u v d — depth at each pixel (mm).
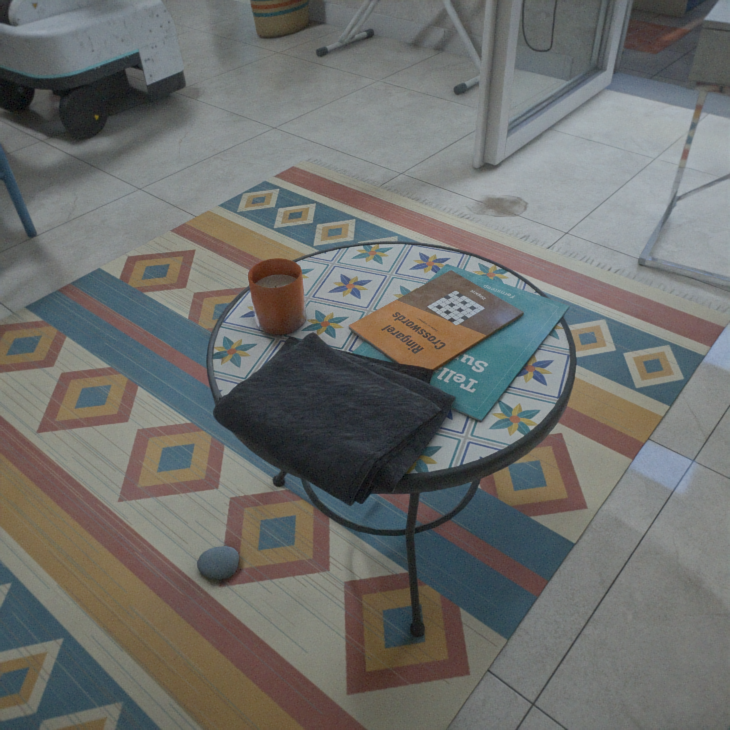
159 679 1061
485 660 1071
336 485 778
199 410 1491
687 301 1733
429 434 843
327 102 2764
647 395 1490
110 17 2435
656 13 3532
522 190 2187
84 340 1678
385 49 3224
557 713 1014
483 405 887
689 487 1311
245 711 1023
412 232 2009
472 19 3020
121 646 1102
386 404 853
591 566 1192
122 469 1374
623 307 1721
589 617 1123
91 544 1245
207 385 1548
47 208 2178
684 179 2214
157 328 1706
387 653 1083
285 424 829
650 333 1644
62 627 1129
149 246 1988
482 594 1153
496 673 1059
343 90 2856
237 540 1244
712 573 1176
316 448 805
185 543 1242
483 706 1024
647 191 2162
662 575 1175
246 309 1059
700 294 1759
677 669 1057
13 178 1941
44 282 1873
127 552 1231
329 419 837
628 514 1269
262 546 1233
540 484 1320
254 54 3218
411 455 814
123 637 1113
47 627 1129
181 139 2537
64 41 2335
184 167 2367
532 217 2062
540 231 2003
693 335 1634
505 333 993
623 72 2927
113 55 2493
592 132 2493
